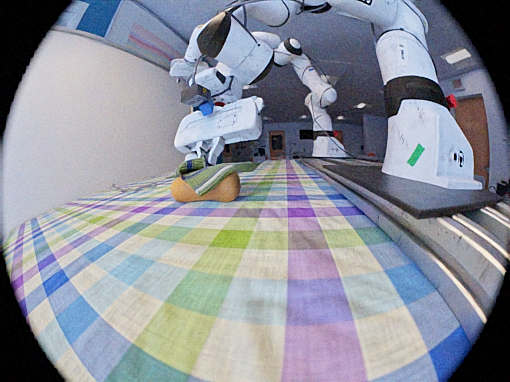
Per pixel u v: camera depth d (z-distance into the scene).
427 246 0.071
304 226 0.175
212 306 0.079
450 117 0.093
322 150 0.849
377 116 5.233
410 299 0.054
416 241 0.082
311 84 0.764
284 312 0.074
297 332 0.060
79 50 0.225
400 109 0.151
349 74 2.413
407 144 0.151
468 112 0.698
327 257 0.117
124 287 0.081
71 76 0.260
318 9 0.282
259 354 0.051
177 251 0.136
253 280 0.101
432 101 0.103
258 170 0.746
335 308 0.070
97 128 0.536
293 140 8.801
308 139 8.641
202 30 0.208
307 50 1.847
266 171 0.690
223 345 0.055
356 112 5.326
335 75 2.590
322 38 1.475
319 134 0.843
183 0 0.706
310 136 8.508
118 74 0.574
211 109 0.291
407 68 0.113
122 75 0.608
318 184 0.382
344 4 0.123
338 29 1.199
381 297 0.066
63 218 0.206
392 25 0.115
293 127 8.631
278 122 8.570
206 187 0.239
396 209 0.114
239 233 0.170
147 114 0.920
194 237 0.163
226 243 0.151
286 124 8.658
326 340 0.053
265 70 0.301
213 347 0.054
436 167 0.113
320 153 0.858
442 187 0.103
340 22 1.055
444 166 0.110
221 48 0.240
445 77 0.916
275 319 0.070
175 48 1.214
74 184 0.429
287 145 8.922
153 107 0.968
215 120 0.301
